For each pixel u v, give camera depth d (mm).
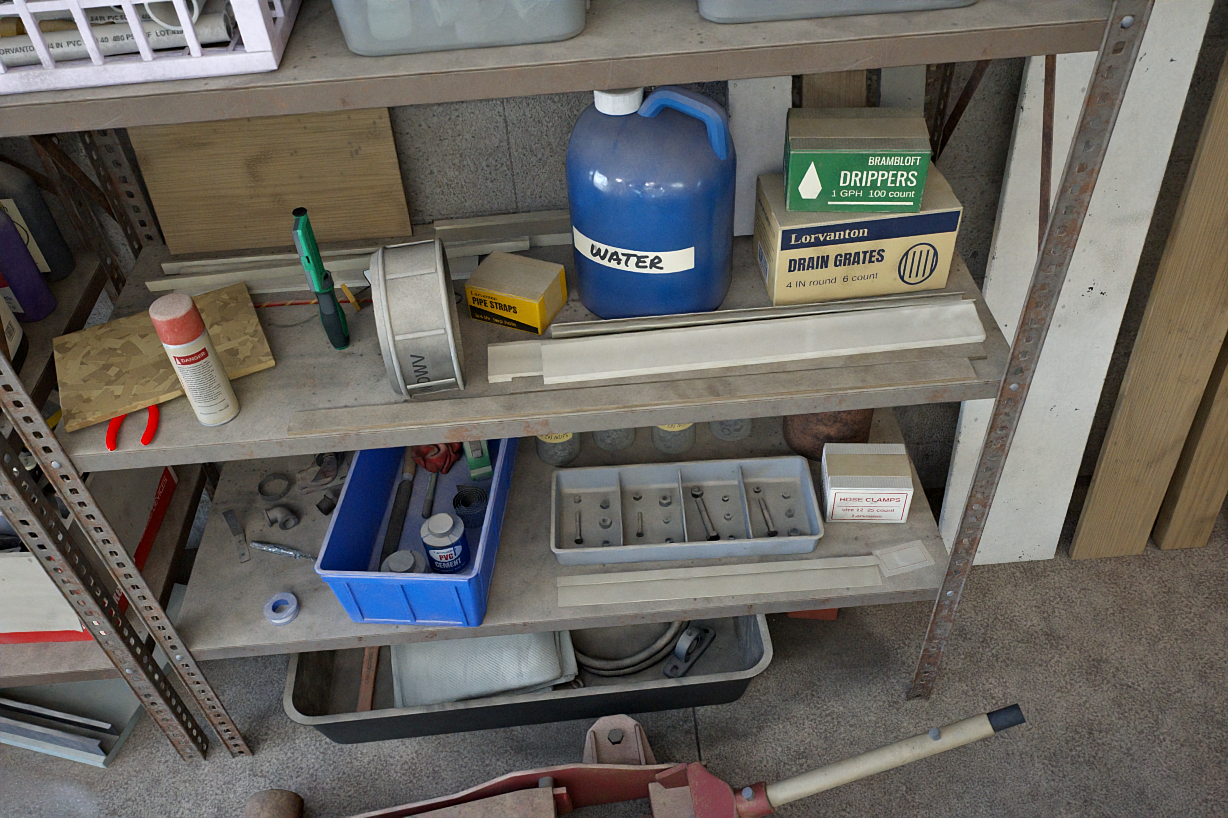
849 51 927
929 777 1654
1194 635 1818
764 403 1235
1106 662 1789
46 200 1512
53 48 939
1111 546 1930
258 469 1788
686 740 1724
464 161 1510
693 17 969
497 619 1530
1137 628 1835
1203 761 1649
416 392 1220
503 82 927
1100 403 1958
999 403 1256
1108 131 997
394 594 1459
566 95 1447
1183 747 1668
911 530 1611
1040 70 1371
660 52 918
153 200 1471
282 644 1526
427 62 928
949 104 1495
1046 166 1143
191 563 2063
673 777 1539
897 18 943
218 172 1451
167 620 1459
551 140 1495
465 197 1553
